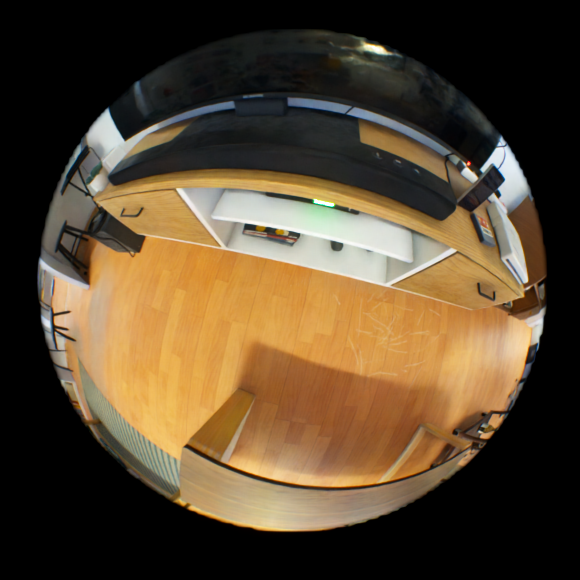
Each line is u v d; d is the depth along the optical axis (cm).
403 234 40.9
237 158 20.9
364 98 18.5
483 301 38.1
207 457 16.8
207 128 28.9
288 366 58.0
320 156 18.6
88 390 38.7
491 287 27.6
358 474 39.9
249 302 64.4
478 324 59.7
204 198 36.6
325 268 55.5
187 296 64.7
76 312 57.9
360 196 22.8
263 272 67.6
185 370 56.1
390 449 44.0
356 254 57.0
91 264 69.6
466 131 11.2
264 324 62.2
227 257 69.4
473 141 12.0
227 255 69.6
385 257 56.9
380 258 56.7
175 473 32.4
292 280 66.8
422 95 10.7
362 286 66.2
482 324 59.4
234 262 68.7
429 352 57.8
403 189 19.0
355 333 61.3
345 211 41.3
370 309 63.7
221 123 29.3
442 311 62.8
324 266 55.7
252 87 19.7
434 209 19.5
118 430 34.7
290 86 19.3
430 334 60.1
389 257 54.3
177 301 64.0
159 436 43.0
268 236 54.8
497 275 21.7
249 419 51.4
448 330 60.1
